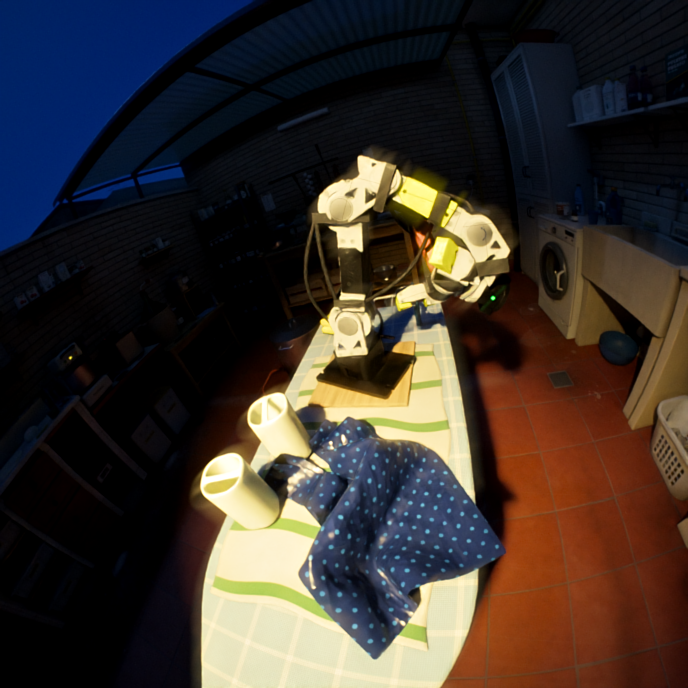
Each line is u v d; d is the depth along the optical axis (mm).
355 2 659
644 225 879
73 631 583
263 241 3129
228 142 2518
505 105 1541
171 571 1022
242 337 3395
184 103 1262
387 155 2425
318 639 199
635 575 437
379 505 294
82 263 1487
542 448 1098
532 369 1538
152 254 2215
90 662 474
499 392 1492
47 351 1283
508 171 2131
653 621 278
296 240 2712
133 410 2053
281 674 163
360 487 283
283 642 199
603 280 1050
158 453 1821
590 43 553
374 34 1057
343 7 694
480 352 1843
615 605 403
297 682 154
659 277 605
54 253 1292
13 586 450
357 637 174
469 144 2143
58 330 1385
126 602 829
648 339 1071
